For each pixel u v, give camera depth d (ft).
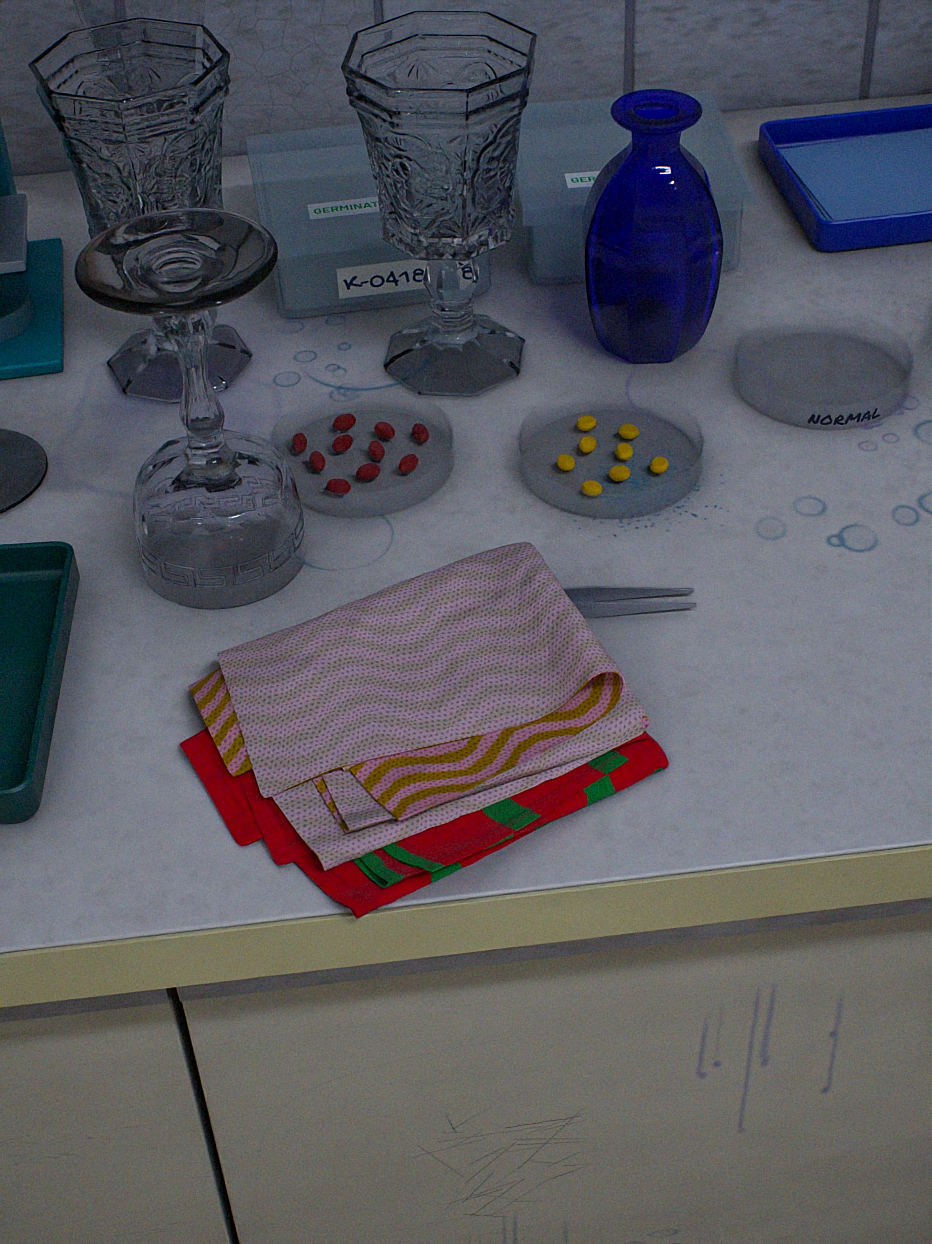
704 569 2.543
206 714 2.312
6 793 2.181
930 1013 2.557
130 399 2.923
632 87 3.576
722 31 3.515
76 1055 2.387
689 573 2.537
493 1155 2.669
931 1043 2.609
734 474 2.707
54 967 2.097
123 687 2.406
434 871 2.125
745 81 3.591
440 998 2.397
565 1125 2.638
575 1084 2.570
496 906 2.118
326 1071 2.477
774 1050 2.572
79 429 2.864
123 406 2.908
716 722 2.312
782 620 2.455
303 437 2.774
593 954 2.373
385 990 2.372
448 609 2.392
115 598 2.546
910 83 3.637
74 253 3.289
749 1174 2.792
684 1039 2.528
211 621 2.500
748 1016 2.509
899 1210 2.923
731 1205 2.848
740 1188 2.817
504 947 2.172
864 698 2.334
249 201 3.412
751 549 2.572
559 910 2.137
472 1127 2.612
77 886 2.146
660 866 2.134
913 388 2.859
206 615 2.510
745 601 2.488
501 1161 2.682
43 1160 2.541
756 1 3.482
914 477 2.684
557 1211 2.797
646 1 3.456
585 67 3.531
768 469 2.713
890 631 2.429
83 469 2.782
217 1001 2.345
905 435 2.765
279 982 2.313
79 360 3.017
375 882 2.108
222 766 2.271
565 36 3.484
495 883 2.124
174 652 2.455
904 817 2.177
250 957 2.127
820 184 3.324
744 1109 2.666
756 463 2.726
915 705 2.321
